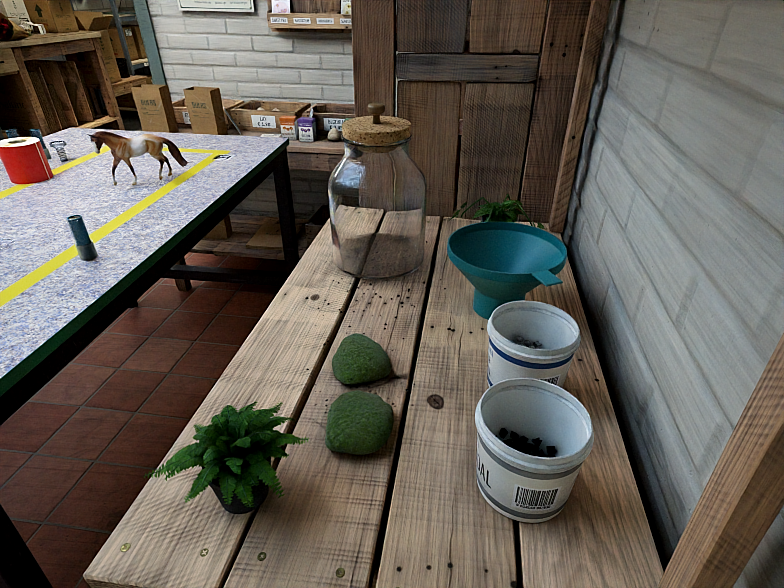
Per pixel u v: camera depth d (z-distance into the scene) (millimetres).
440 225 965
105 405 1788
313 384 584
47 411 1767
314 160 1976
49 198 1323
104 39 4573
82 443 1644
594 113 827
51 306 886
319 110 2226
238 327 2186
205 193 1360
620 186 642
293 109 2273
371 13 829
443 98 881
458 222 938
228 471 392
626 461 470
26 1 3994
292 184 2531
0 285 947
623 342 574
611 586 375
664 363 461
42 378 813
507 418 461
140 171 1515
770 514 263
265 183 2552
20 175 1397
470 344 620
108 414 1751
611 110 720
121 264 1016
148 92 2002
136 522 420
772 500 258
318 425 507
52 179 1449
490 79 850
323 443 488
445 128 907
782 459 244
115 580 381
